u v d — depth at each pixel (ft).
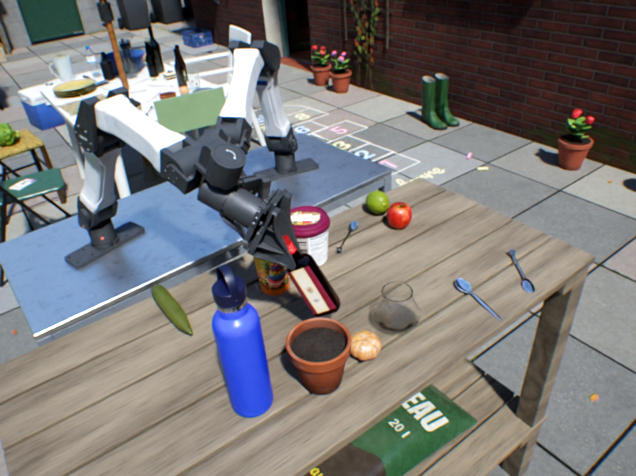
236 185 2.807
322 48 16.778
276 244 2.800
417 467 4.411
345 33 16.267
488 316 3.248
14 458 2.590
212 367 3.045
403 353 3.034
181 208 4.594
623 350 6.507
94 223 3.833
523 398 4.596
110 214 3.922
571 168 10.773
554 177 10.609
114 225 4.420
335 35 16.814
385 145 12.591
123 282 3.703
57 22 28.387
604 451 5.340
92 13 29.106
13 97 18.996
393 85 15.477
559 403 5.900
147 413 2.787
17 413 2.839
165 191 4.907
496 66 12.279
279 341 3.192
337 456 4.113
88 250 4.045
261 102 4.425
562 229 8.957
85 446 2.629
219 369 3.028
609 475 5.110
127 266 3.874
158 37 26.893
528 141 12.229
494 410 4.858
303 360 2.597
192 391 2.899
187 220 4.403
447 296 3.441
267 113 4.495
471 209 4.376
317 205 4.497
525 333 6.894
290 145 4.773
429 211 4.396
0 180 12.498
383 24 14.834
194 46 23.721
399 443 4.205
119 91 3.088
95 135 3.105
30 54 25.852
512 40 11.661
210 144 2.608
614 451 5.329
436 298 3.432
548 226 9.069
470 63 12.867
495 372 6.366
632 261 8.044
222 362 2.528
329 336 2.820
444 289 3.505
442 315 3.287
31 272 3.895
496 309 3.297
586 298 7.398
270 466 2.468
